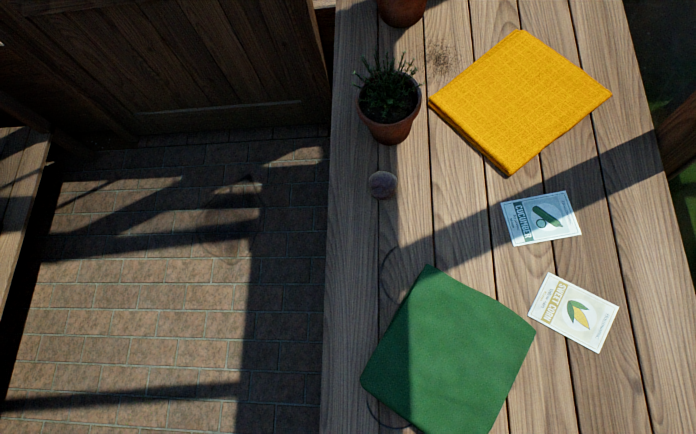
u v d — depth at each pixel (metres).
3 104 1.550
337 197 0.828
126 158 1.950
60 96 1.772
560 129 0.775
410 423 0.661
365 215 0.805
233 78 1.566
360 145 0.857
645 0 1.754
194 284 1.684
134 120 1.847
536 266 0.720
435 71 0.884
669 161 0.791
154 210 1.832
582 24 0.859
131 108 1.778
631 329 0.665
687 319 0.655
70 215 1.899
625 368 0.648
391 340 0.697
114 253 1.793
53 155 2.033
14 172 1.704
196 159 1.878
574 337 0.672
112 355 1.643
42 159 1.703
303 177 1.754
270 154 1.819
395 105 0.720
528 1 0.901
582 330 0.674
